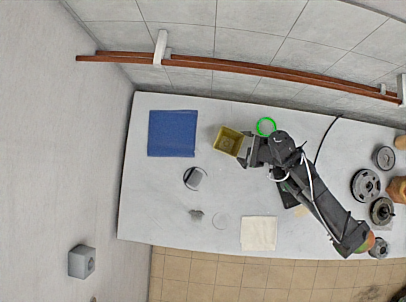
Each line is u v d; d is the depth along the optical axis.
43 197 0.458
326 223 0.582
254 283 1.761
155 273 1.765
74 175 0.587
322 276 1.762
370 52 0.459
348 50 0.476
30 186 0.413
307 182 0.636
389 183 0.909
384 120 0.950
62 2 0.402
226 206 0.905
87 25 0.500
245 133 0.806
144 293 1.594
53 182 0.494
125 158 0.915
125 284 1.115
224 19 0.449
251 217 0.894
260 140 0.751
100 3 0.414
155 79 0.869
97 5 0.420
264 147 0.750
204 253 1.775
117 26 0.505
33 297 0.408
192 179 0.911
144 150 0.916
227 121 0.922
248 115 0.924
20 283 0.371
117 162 0.899
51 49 0.418
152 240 0.898
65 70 0.483
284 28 0.447
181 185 0.909
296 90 0.798
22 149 0.381
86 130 0.627
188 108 0.925
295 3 0.364
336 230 0.594
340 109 0.921
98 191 0.749
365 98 0.743
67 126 0.530
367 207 0.904
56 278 0.507
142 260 1.470
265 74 0.509
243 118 0.923
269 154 0.731
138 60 0.510
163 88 0.974
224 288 1.759
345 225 0.567
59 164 0.513
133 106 0.925
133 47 0.613
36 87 0.397
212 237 0.899
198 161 0.914
